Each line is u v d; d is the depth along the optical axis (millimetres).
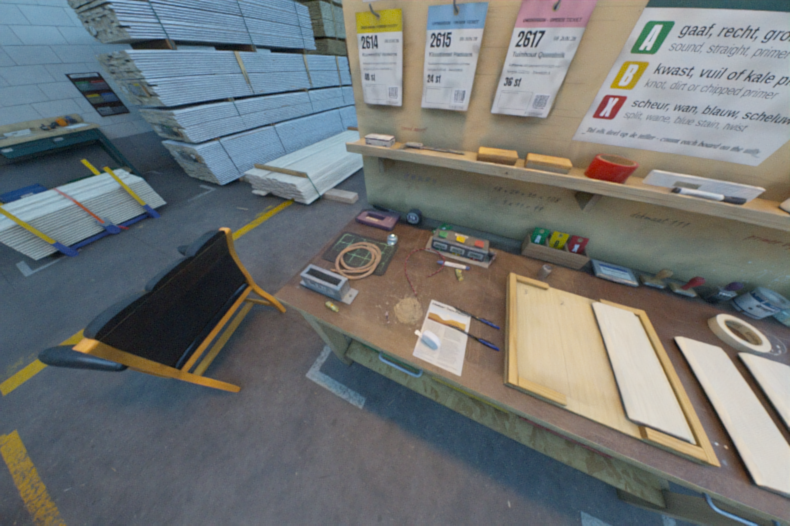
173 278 686
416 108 632
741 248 526
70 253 1891
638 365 432
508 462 932
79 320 1424
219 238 843
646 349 457
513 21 432
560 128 524
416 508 828
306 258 1936
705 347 468
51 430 965
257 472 899
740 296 571
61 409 1033
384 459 941
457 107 566
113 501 807
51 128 2453
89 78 2724
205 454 936
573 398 407
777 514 284
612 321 510
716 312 563
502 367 463
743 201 410
